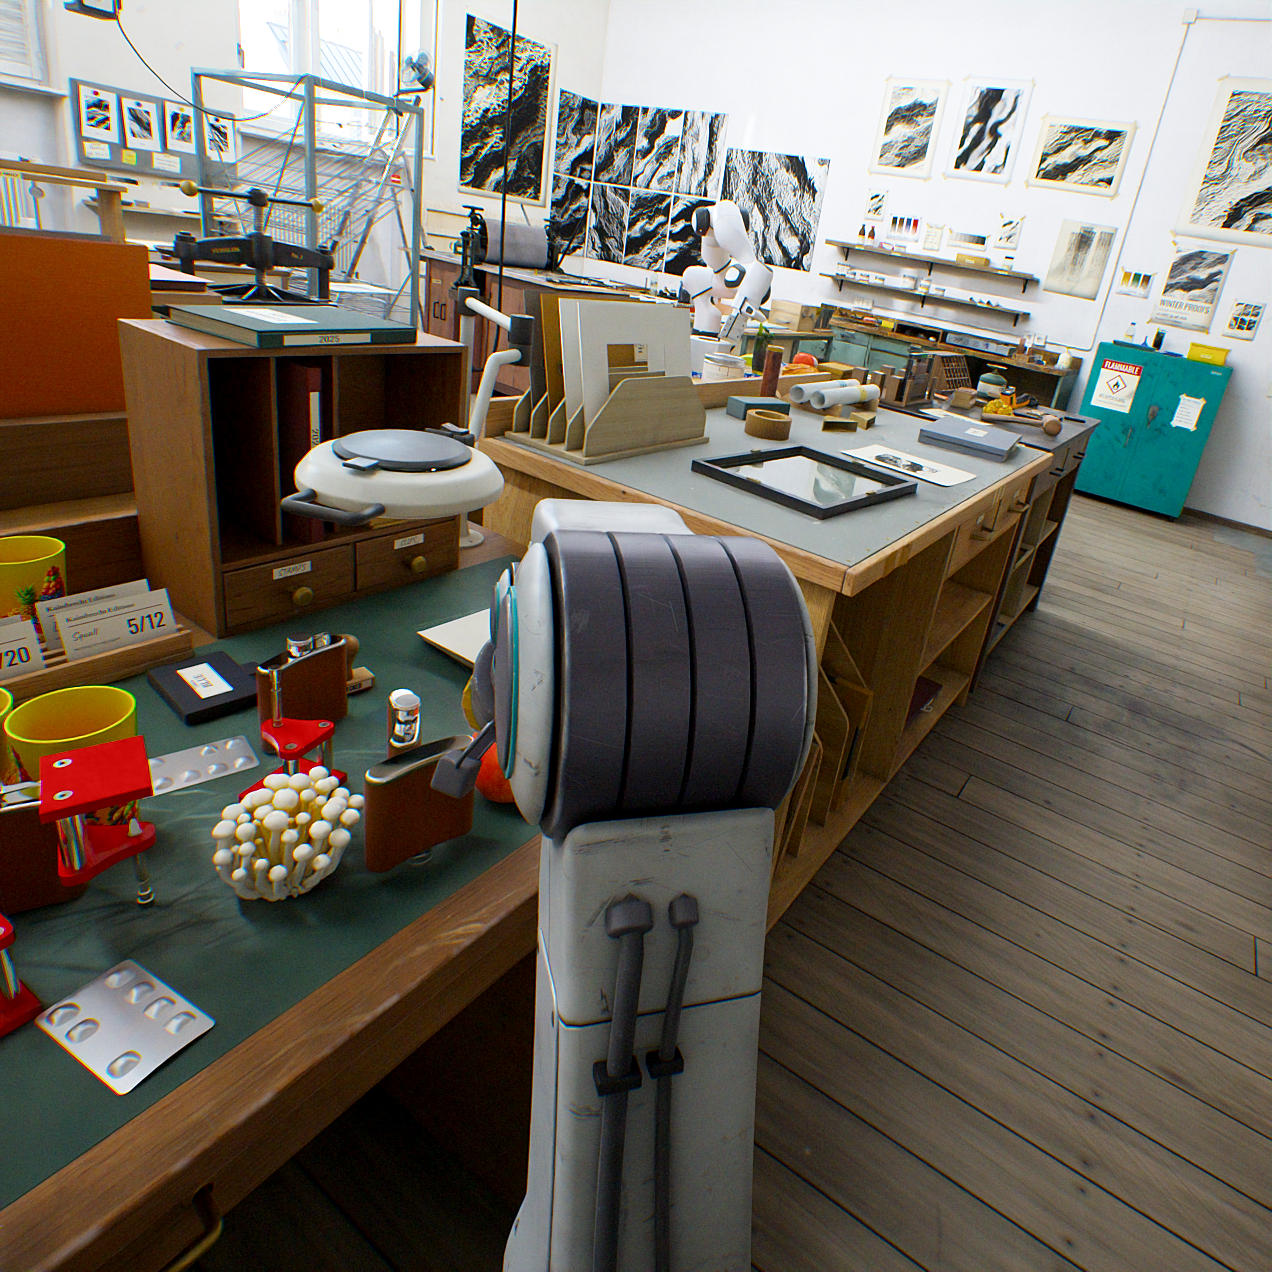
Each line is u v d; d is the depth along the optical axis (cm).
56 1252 41.0
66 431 121.2
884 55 654.5
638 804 21.4
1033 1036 151.7
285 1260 100.7
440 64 597.5
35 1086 48.3
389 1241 104.5
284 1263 100.4
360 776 79.3
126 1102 48.5
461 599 118.5
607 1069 21.1
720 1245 22.9
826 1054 141.0
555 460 142.8
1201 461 604.0
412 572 120.3
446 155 677.6
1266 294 559.9
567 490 143.0
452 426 91.7
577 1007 21.2
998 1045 148.6
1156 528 557.1
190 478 92.1
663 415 159.3
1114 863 204.8
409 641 104.8
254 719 84.5
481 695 55.6
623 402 147.2
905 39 643.5
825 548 122.8
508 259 576.7
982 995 158.8
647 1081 22.0
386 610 111.4
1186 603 413.4
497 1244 106.3
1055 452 262.7
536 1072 25.9
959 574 258.6
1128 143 581.6
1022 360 597.3
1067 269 621.3
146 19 476.6
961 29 620.9
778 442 187.0
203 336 91.6
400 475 75.5
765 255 748.0
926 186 661.4
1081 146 597.2
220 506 107.9
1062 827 215.5
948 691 252.1
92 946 57.5
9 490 117.4
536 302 147.2
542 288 523.6
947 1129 131.9
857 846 194.4
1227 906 196.4
